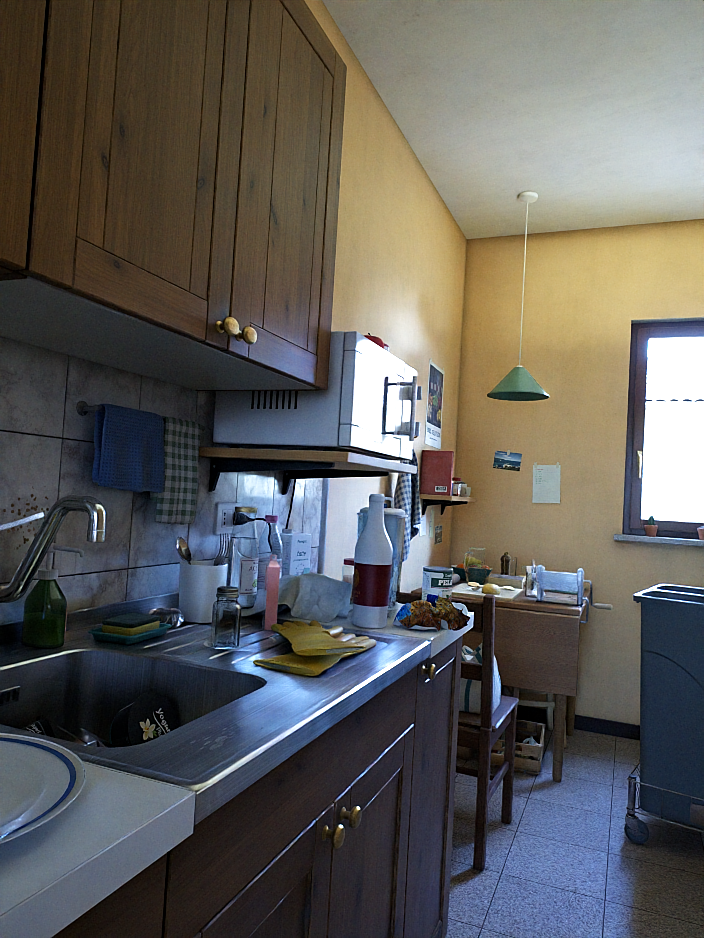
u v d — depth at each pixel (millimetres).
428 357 3409
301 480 2137
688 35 2219
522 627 2955
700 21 2153
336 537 2430
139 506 1438
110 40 850
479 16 2188
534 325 3878
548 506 3793
